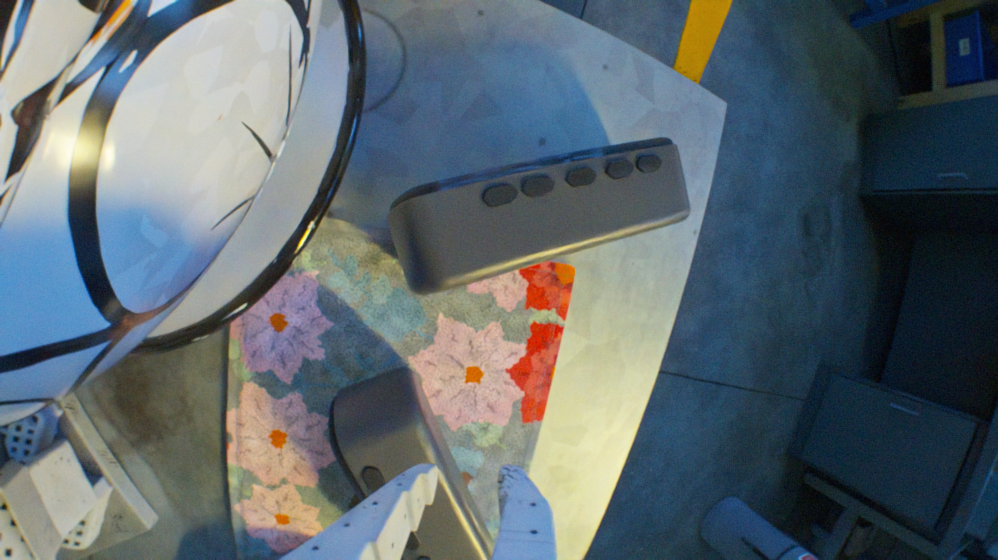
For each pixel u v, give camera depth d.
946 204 1.014
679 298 0.268
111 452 0.177
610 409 0.265
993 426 0.661
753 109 1.109
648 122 0.245
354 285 0.206
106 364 0.072
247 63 0.062
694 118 0.254
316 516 0.215
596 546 1.161
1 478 0.085
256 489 0.203
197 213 0.069
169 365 0.185
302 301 0.199
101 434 0.174
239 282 0.174
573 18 0.222
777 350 1.265
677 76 0.247
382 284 0.210
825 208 1.260
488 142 0.220
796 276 1.248
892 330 1.537
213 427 0.196
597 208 0.172
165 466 0.189
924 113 1.033
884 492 0.942
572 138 0.232
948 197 0.969
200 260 0.084
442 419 0.229
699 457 1.225
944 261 1.178
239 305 0.157
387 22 0.195
